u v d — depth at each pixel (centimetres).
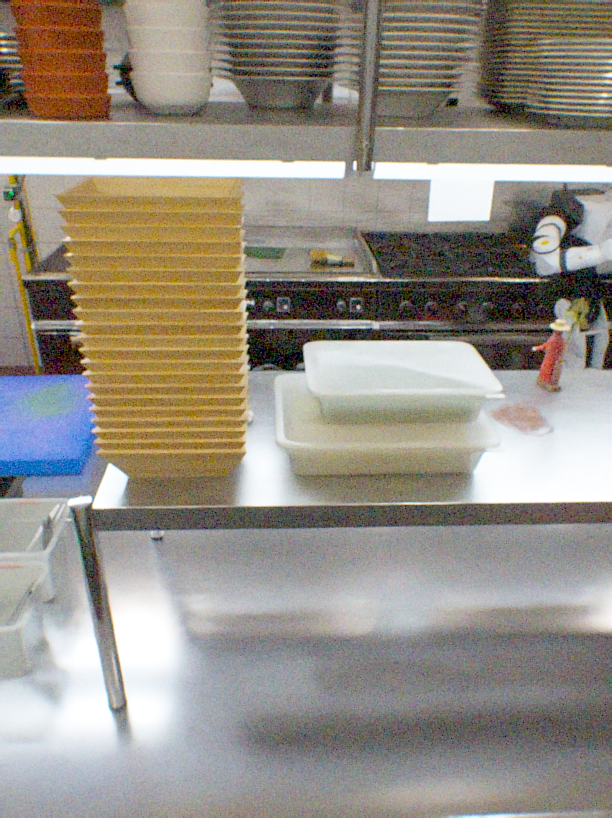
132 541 142.5
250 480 92.9
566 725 104.6
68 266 306.8
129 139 82.8
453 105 133.8
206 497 89.0
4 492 151.2
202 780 95.3
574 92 88.8
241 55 110.2
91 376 82.1
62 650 115.8
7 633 102.6
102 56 86.0
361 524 90.1
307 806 92.3
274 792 93.9
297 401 100.8
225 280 77.4
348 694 108.9
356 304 311.2
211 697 107.8
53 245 379.9
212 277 76.9
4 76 89.3
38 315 305.8
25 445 167.8
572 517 91.4
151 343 80.5
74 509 85.0
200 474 93.2
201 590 129.7
